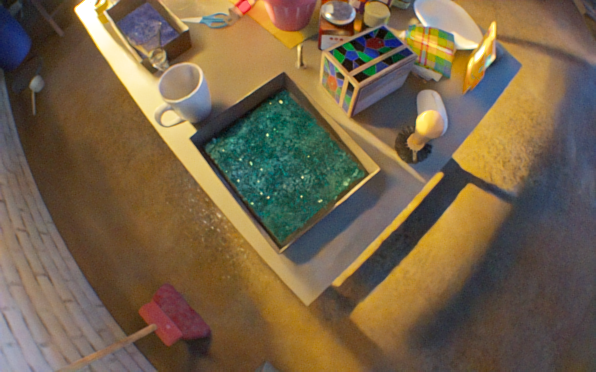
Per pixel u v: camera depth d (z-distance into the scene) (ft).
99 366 2.434
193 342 3.453
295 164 1.648
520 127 4.372
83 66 4.649
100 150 4.151
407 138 1.594
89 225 3.827
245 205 1.591
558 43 5.168
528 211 3.966
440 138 1.730
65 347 2.186
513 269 3.726
